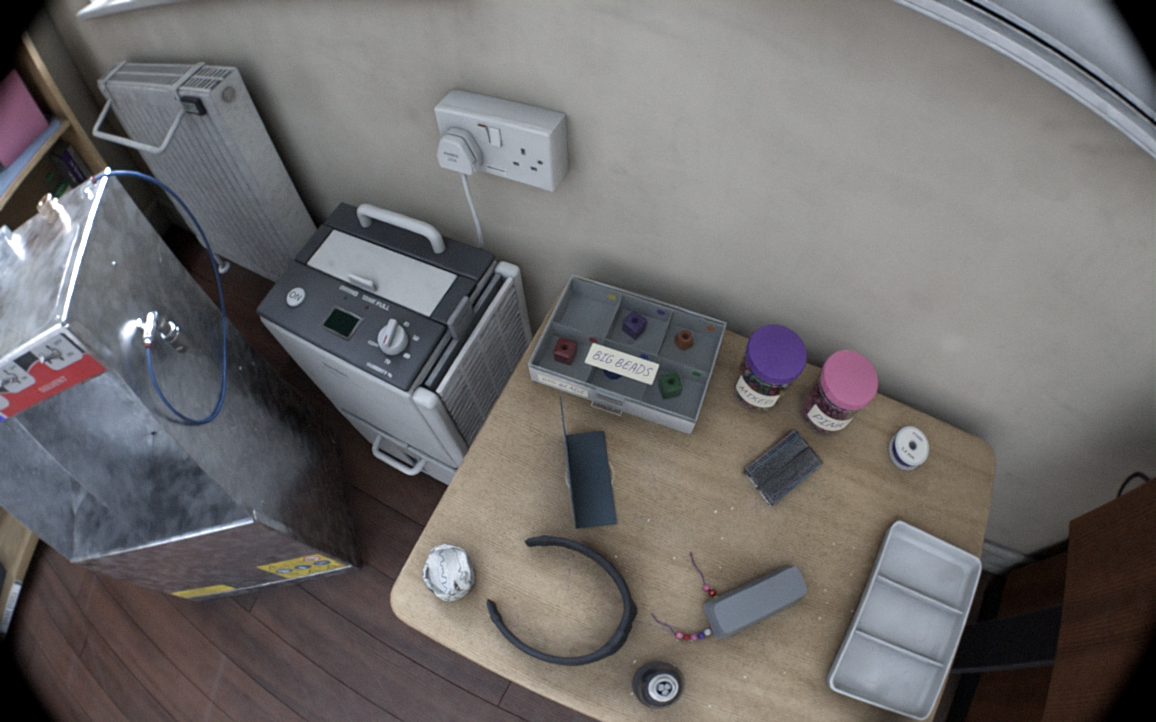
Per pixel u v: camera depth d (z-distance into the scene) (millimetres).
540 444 661
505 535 611
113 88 749
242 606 1014
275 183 863
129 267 512
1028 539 829
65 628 923
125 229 510
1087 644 354
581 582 585
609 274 795
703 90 478
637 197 641
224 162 819
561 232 762
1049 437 593
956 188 418
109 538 671
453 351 719
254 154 788
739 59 432
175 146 844
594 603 573
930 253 495
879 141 428
